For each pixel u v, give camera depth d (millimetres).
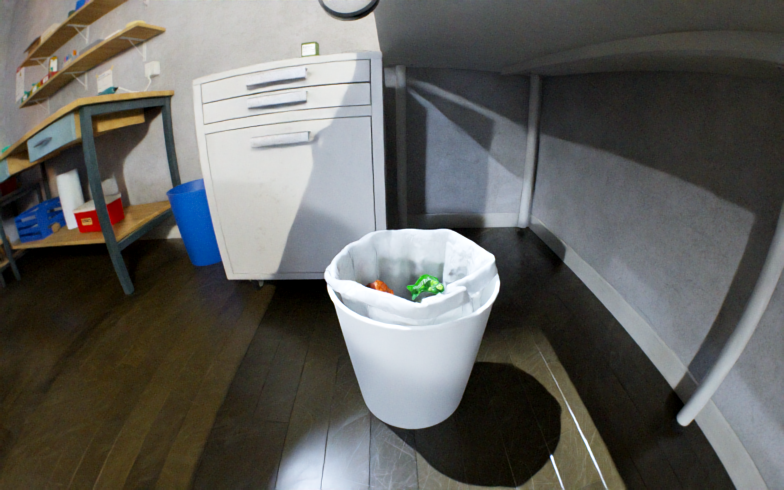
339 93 652
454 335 397
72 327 637
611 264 822
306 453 460
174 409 492
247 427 493
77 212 839
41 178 1058
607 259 843
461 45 677
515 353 697
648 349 622
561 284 969
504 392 592
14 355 395
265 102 622
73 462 255
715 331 409
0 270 681
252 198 745
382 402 491
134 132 1106
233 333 751
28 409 280
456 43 657
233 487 368
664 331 576
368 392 506
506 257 1156
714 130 391
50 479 173
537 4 327
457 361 436
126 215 1076
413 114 1209
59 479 193
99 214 720
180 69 1018
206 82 603
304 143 697
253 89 627
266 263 829
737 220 362
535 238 1317
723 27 164
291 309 865
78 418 362
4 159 499
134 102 825
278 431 497
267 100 621
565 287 951
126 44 847
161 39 930
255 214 765
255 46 1028
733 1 103
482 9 386
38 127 498
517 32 498
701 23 189
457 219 1413
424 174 1323
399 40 637
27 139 509
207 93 616
